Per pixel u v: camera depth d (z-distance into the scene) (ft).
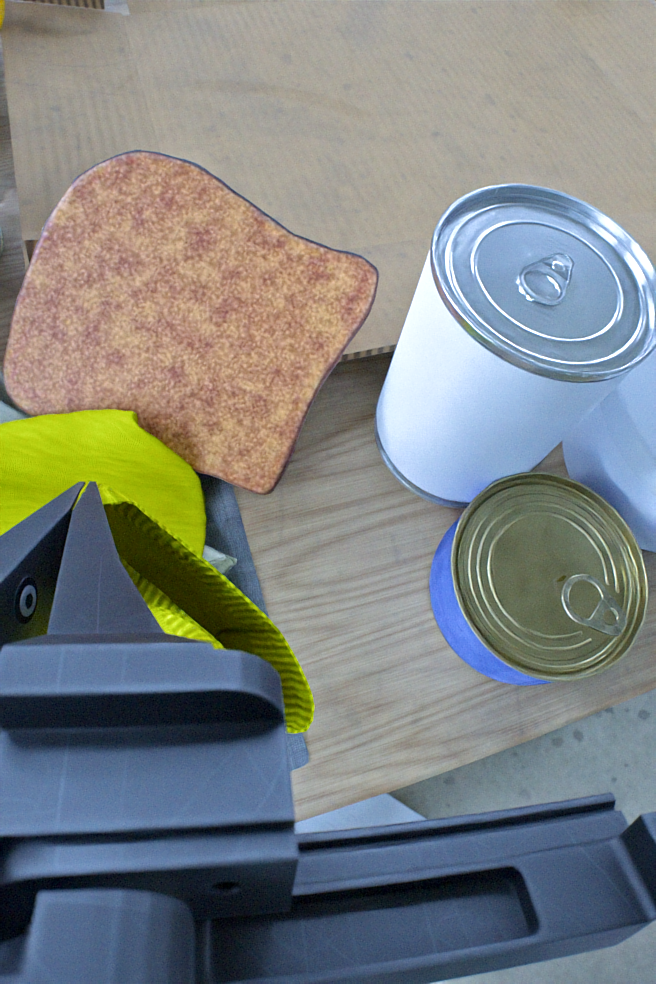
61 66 1.073
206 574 0.437
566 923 0.194
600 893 0.203
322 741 0.719
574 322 0.547
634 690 0.780
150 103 1.098
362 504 0.838
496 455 0.676
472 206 0.592
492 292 0.549
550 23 1.370
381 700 0.744
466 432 0.651
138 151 0.640
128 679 0.171
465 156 1.125
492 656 0.671
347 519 0.828
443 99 1.191
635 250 0.587
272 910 0.181
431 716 0.742
